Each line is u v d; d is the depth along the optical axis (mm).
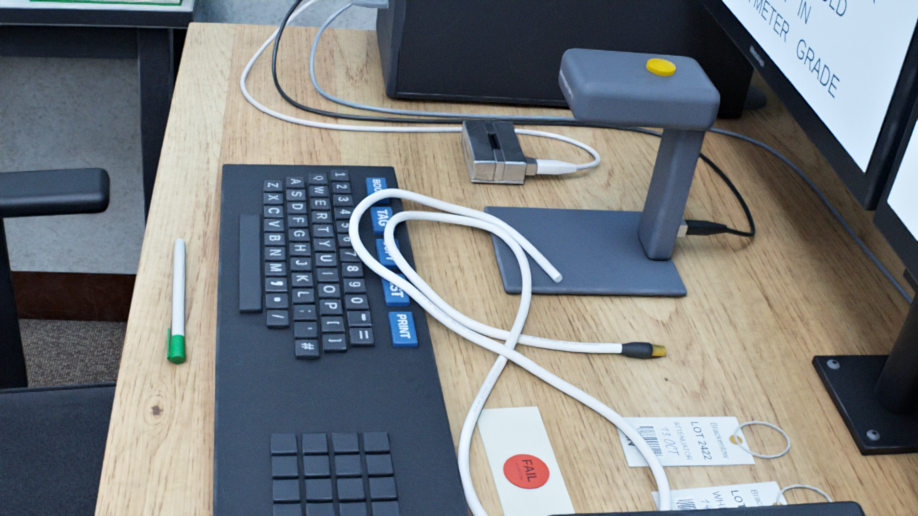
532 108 1082
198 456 649
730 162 1038
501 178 947
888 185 625
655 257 862
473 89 1059
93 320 1858
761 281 874
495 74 1052
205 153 942
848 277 894
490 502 646
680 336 801
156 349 724
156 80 1282
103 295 1832
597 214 915
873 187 645
